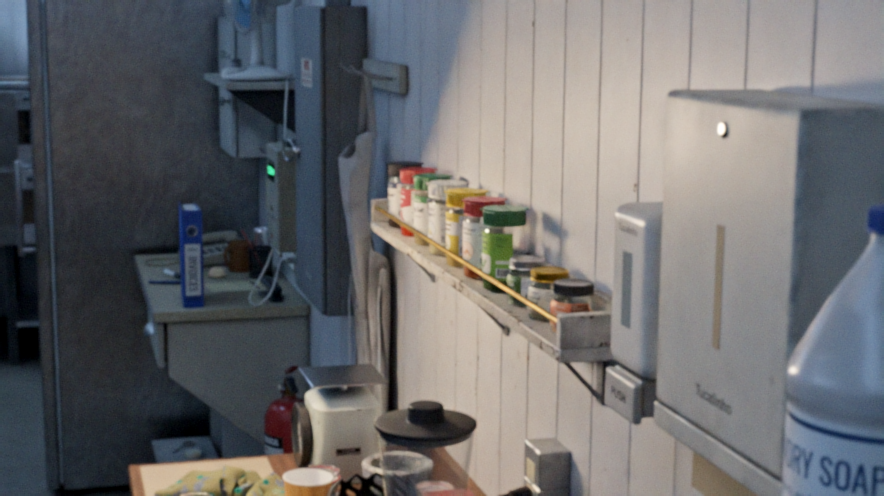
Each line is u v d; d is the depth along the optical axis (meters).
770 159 1.240
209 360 4.189
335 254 3.396
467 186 2.561
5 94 6.834
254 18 4.189
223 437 4.791
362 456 2.761
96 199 5.056
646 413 1.598
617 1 1.850
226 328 4.186
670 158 1.442
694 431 1.412
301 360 4.263
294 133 4.391
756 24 1.487
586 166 1.982
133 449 5.245
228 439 4.797
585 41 1.967
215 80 4.290
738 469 1.322
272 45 4.669
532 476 2.104
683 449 1.705
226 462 2.885
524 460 2.142
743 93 1.388
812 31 1.378
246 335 4.205
